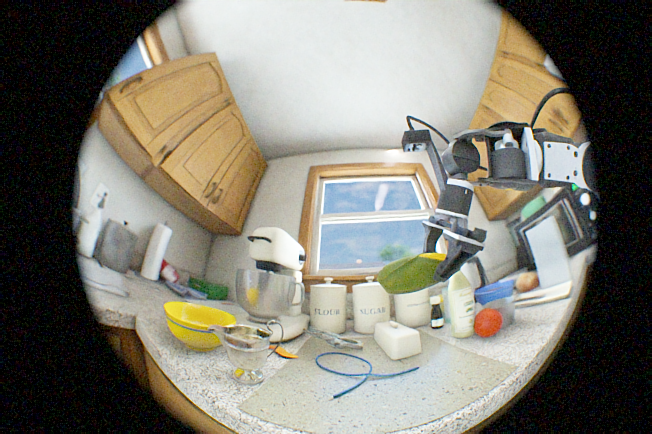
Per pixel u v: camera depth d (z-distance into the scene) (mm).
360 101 843
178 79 197
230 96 580
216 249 788
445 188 168
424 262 173
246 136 843
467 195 143
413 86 685
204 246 736
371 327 329
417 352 156
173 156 321
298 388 88
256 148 995
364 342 262
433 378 74
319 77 681
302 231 801
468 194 143
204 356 85
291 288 354
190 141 397
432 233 221
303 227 814
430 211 854
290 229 833
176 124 292
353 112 924
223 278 672
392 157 1123
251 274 302
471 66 383
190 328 90
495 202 618
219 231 798
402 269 175
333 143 1180
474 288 355
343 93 791
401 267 178
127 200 191
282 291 320
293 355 180
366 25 353
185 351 68
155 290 194
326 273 717
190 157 418
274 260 374
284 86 710
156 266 281
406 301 368
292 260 475
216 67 369
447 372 73
